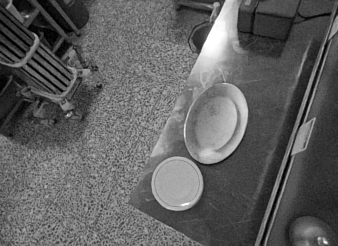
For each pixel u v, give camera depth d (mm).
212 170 768
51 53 1578
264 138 767
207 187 752
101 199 1716
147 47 2136
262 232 505
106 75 2126
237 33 939
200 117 838
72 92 1875
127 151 1807
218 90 850
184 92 896
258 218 689
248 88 843
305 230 451
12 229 1790
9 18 1278
